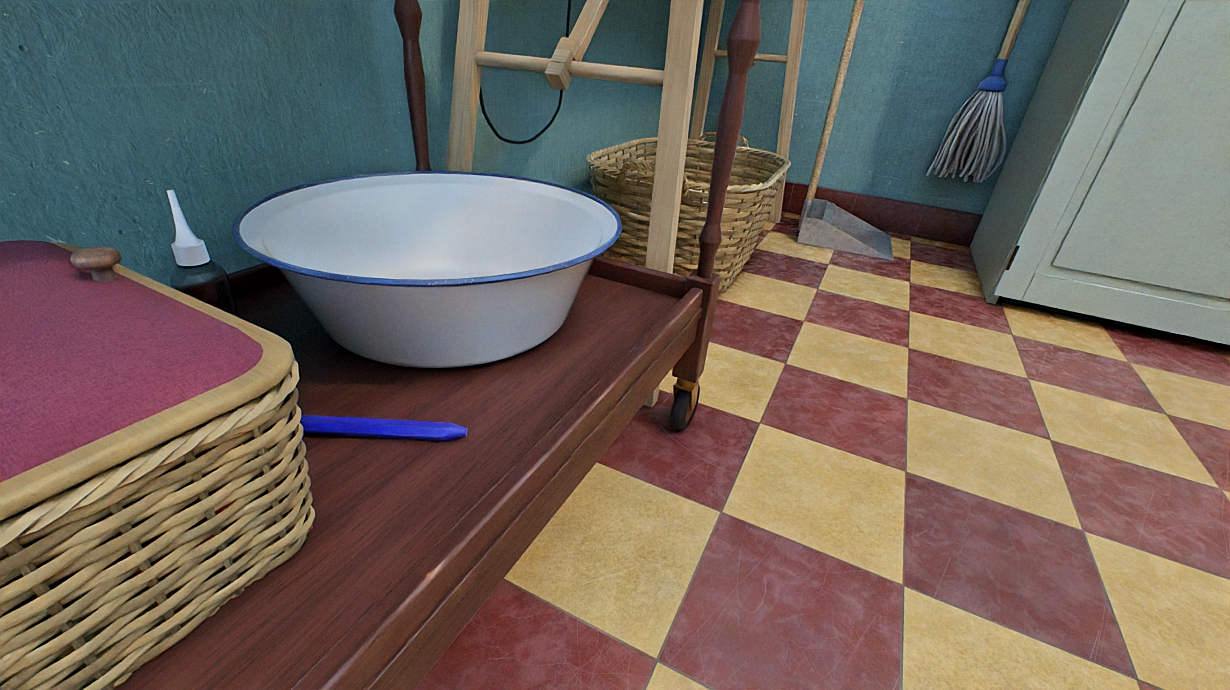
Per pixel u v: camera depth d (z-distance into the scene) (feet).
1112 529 2.127
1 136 1.431
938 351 3.347
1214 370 3.405
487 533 1.027
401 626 0.854
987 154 4.839
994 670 1.589
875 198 5.570
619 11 4.086
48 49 1.463
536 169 3.686
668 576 1.785
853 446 2.462
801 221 5.352
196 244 1.332
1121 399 3.007
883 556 1.926
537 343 1.666
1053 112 3.895
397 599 0.856
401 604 0.850
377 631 0.810
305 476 0.987
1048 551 2.004
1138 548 2.050
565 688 1.455
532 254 2.148
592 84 4.031
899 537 2.009
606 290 2.163
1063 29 4.342
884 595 1.785
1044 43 4.543
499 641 1.554
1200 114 3.168
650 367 1.678
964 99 4.933
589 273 2.293
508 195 2.156
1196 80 3.118
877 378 3.007
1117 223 3.538
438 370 1.572
